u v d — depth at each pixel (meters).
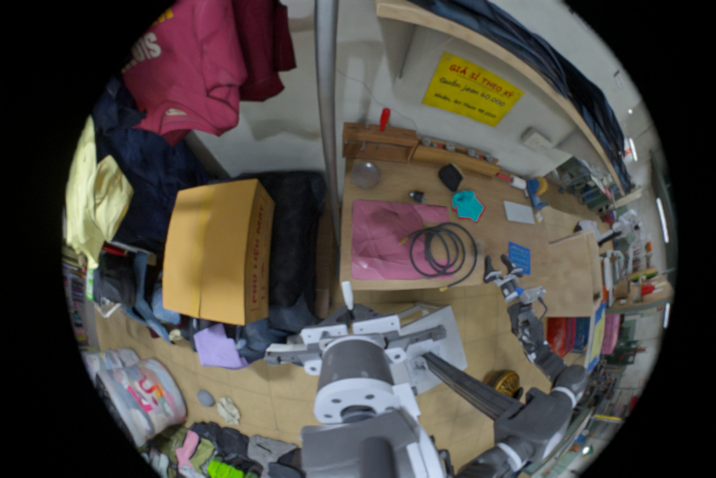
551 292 1.041
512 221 0.745
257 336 0.532
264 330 0.522
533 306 1.232
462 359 0.845
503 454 0.136
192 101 0.141
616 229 1.023
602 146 0.146
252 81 0.169
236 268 0.384
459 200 0.685
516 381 0.985
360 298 1.313
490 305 1.434
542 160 0.665
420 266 0.629
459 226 0.677
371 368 0.103
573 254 0.830
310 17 0.211
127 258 0.392
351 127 0.574
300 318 0.574
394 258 0.623
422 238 0.653
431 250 0.649
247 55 0.122
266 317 0.533
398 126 0.643
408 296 1.361
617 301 0.803
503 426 0.204
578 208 2.176
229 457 0.519
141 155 0.227
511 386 0.958
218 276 0.371
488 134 0.612
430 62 0.359
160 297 0.435
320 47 0.156
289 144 0.715
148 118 0.107
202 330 0.538
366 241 0.623
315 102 0.516
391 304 1.332
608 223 2.762
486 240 0.695
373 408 0.097
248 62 0.134
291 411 1.023
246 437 0.819
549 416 0.141
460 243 0.668
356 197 0.655
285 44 0.161
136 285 0.355
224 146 0.634
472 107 0.497
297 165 0.873
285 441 0.918
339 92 0.485
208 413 0.825
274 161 0.817
